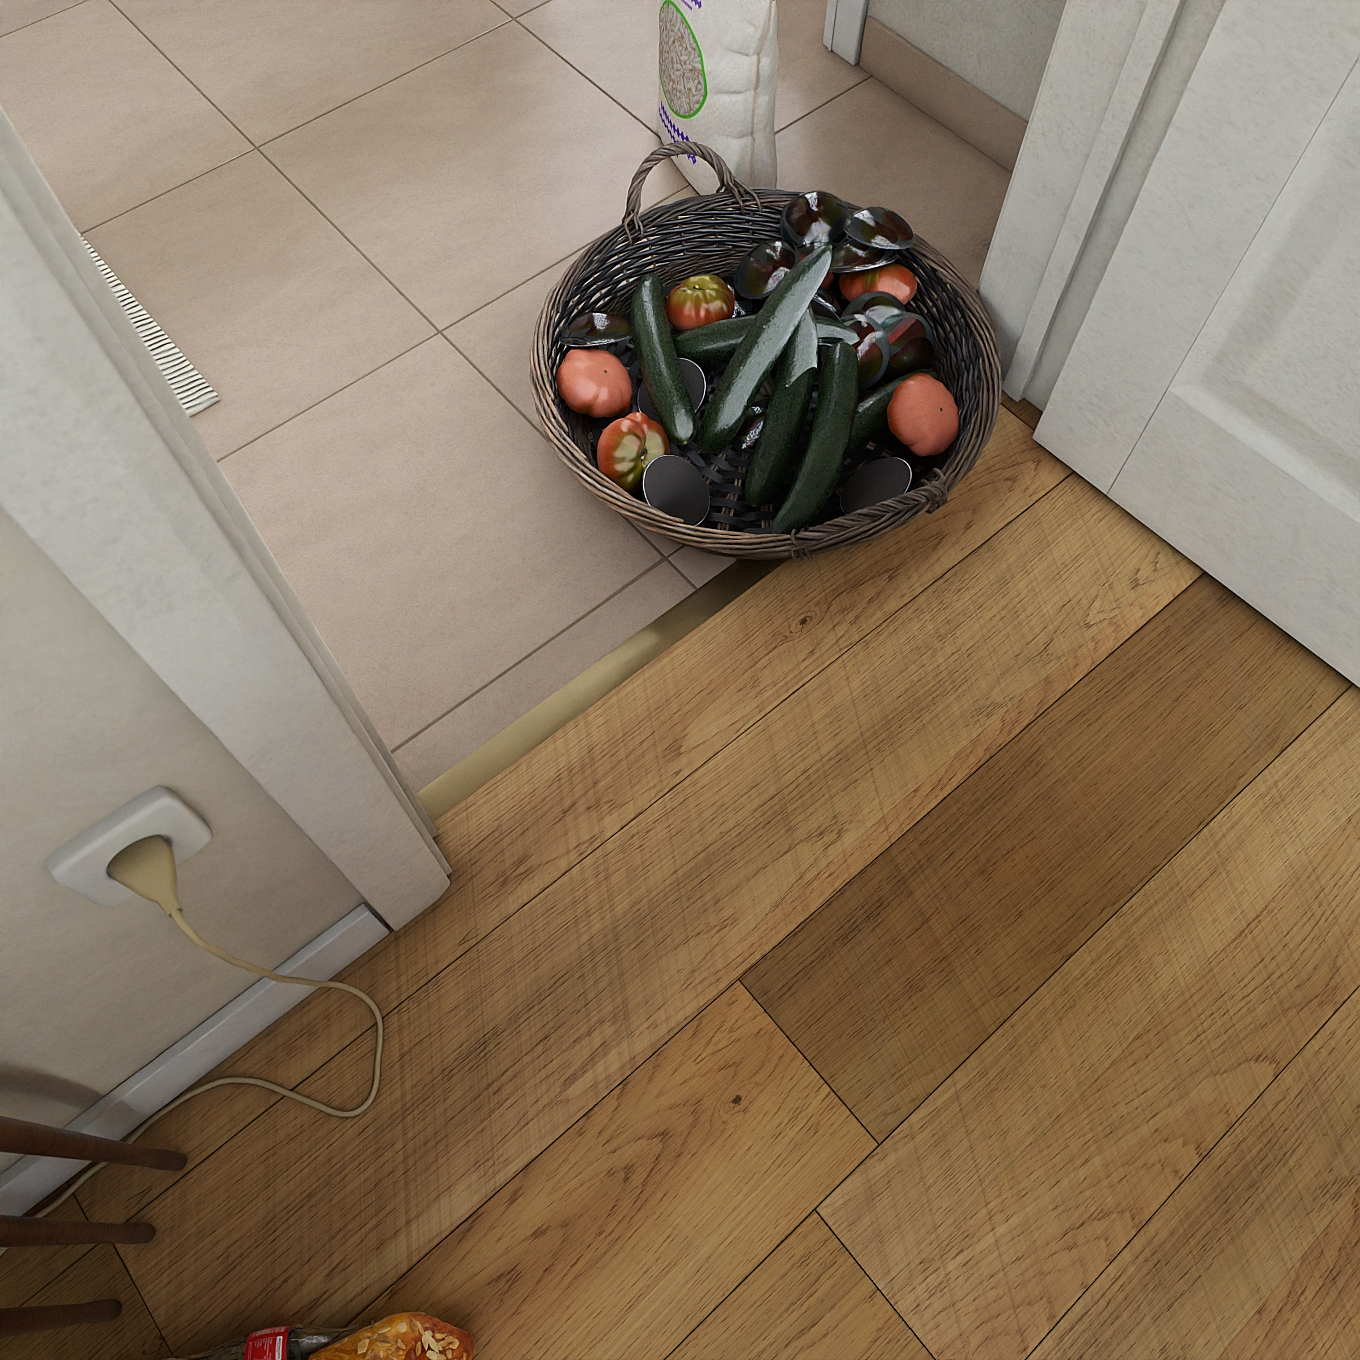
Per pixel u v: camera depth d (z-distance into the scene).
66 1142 0.797
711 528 1.273
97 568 0.517
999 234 1.263
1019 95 1.498
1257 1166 0.987
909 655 1.222
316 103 1.649
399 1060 1.030
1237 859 1.114
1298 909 1.091
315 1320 0.937
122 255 1.507
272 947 0.958
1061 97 1.099
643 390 1.328
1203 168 0.976
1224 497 1.175
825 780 1.155
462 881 1.107
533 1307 0.940
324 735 0.748
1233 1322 0.933
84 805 0.654
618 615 1.248
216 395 1.396
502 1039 1.038
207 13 1.745
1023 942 1.077
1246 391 1.081
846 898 1.097
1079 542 1.289
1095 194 1.119
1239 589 1.238
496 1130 1.002
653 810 1.140
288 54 1.700
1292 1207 0.972
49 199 0.444
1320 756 1.165
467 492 1.327
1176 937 1.079
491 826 1.134
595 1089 1.017
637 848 1.122
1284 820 1.133
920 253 1.369
